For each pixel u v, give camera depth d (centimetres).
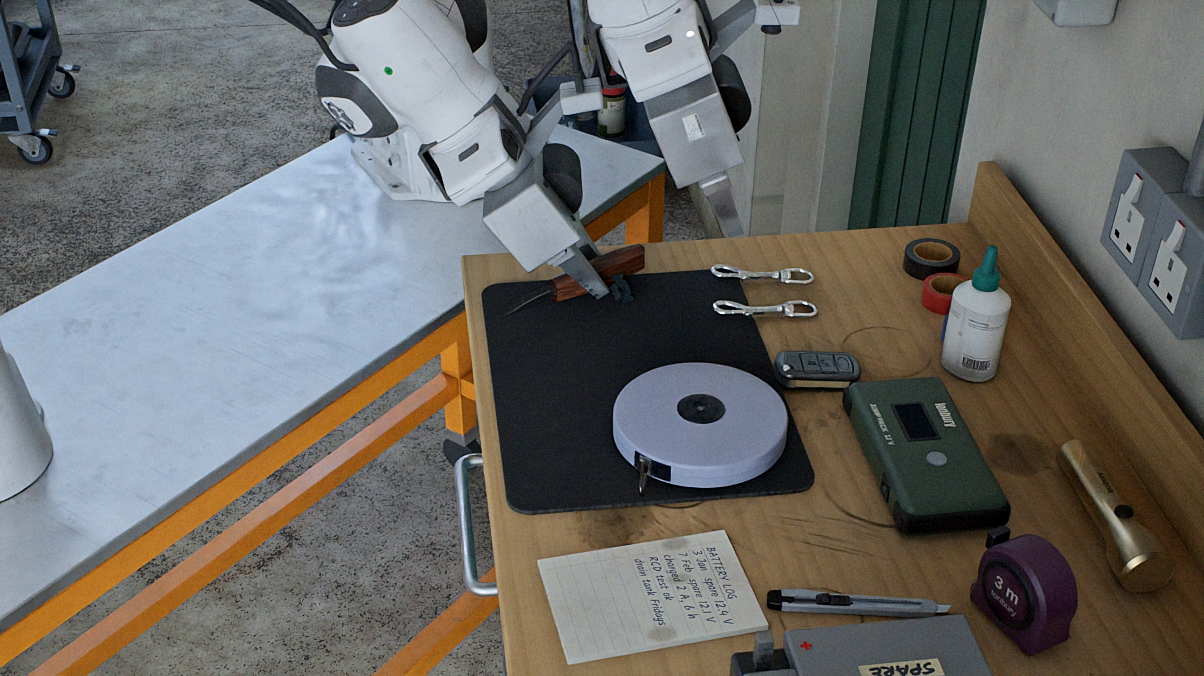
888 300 137.3
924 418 117.0
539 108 337.8
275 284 160.1
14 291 285.1
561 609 103.9
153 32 386.3
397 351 151.4
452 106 122.2
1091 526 111.9
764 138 253.0
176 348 150.3
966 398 125.0
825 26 241.2
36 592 121.9
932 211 220.0
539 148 127.8
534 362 128.3
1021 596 99.2
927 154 219.6
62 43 380.4
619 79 117.2
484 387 126.1
